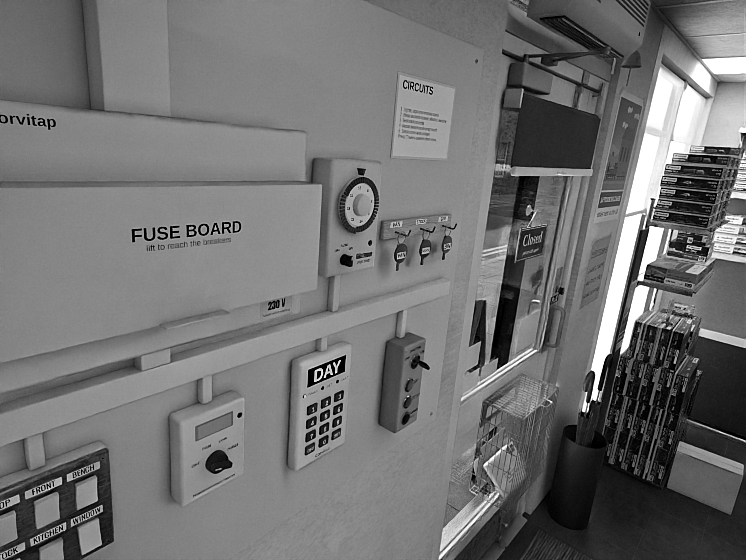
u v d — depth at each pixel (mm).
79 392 587
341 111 835
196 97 636
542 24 1330
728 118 3650
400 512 1396
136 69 539
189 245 545
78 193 449
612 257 2549
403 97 948
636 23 1538
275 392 873
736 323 3806
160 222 514
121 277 497
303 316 882
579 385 2668
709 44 2589
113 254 485
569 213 2039
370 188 851
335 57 797
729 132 3658
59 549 604
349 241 854
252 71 689
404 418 1128
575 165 1791
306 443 930
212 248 568
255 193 596
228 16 644
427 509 1533
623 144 2213
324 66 784
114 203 475
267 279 642
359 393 1073
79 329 478
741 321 3784
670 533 2476
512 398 2037
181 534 788
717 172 2426
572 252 2129
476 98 1152
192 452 721
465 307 1406
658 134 2822
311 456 951
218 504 833
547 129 1526
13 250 422
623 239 3039
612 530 2459
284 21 709
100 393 607
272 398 871
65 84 525
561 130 1613
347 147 866
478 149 1251
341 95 826
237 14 652
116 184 490
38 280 442
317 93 786
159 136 538
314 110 789
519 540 2341
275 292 658
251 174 639
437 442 1475
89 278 474
